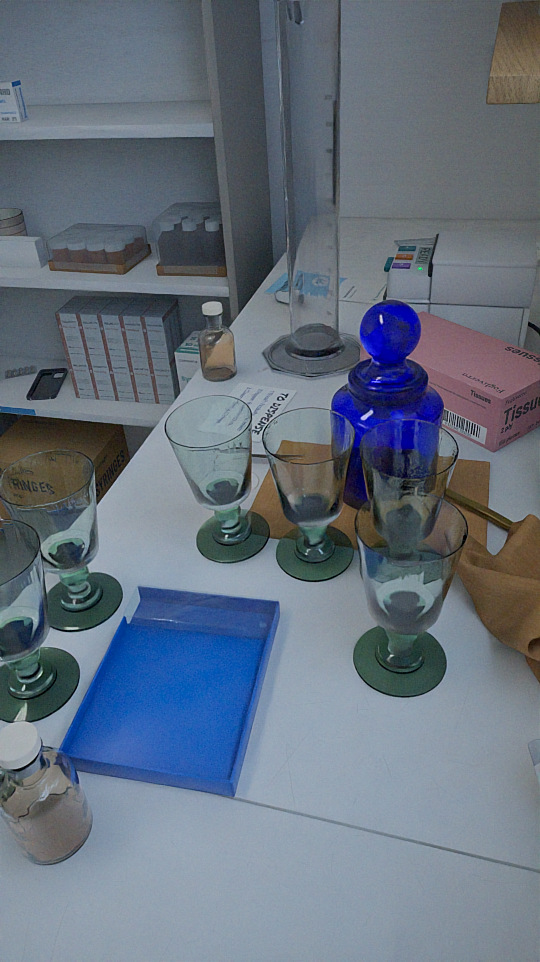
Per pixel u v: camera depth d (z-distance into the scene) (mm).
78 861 453
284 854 448
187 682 551
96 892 437
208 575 659
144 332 1625
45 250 1691
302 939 408
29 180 1687
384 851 445
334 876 435
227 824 466
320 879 434
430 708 528
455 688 540
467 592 620
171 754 501
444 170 1445
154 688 548
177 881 439
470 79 1340
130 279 1490
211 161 1542
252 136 1399
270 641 573
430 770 488
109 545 703
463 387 785
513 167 1408
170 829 466
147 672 561
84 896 435
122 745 509
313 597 627
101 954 409
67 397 1798
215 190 1578
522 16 957
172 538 706
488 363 813
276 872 439
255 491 760
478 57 1315
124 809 479
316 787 483
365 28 1337
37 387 1848
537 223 1429
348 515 710
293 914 419
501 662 557
